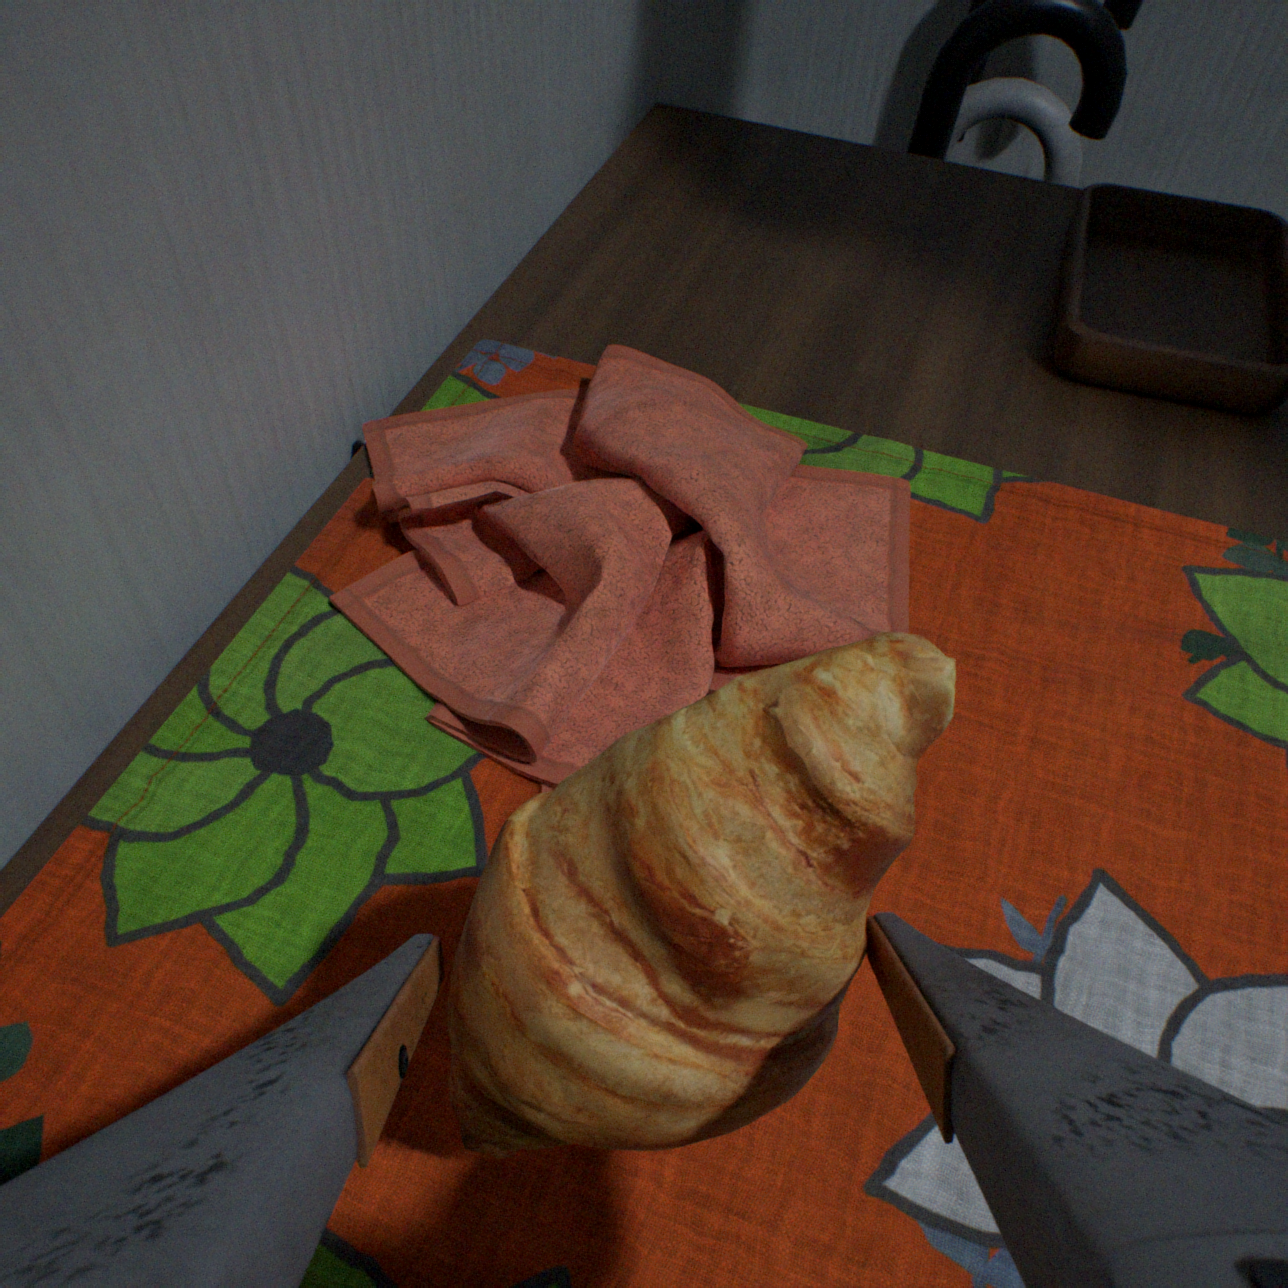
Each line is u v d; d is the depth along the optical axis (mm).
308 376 373
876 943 168
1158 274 479
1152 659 348
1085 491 396
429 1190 244
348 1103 129
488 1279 234
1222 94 780
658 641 330
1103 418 424
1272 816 313
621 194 514
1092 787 317
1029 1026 129
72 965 273
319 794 306
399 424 401
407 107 380
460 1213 241
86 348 278
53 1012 266
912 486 394
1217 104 786
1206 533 385
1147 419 424
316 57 327
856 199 519
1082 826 309
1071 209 521
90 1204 102
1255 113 782
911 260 488
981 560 372
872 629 342
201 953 276
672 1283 235
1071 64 798
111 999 268
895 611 353
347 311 383
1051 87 814
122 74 263
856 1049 267
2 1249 95
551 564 332
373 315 400
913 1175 250
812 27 839
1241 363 411
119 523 308
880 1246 240
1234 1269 84
